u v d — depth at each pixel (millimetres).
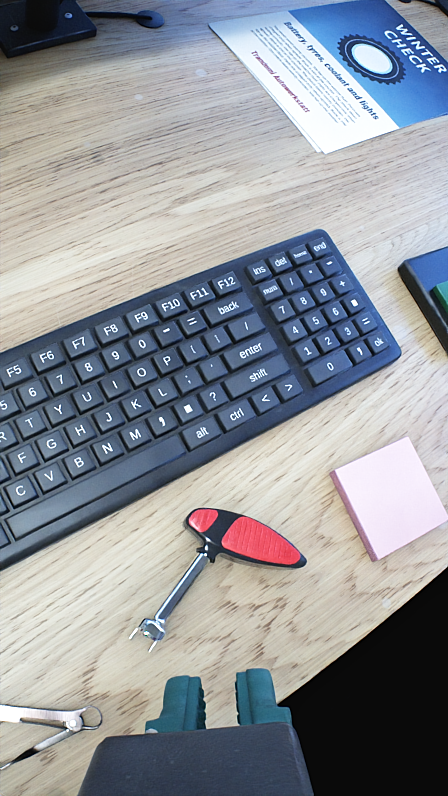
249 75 626
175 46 615
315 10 704
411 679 1410
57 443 415
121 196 526
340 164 610
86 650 393
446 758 1358
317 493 476
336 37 692
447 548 489
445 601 1505
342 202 591
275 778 74
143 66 592
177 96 587
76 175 522
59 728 366
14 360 425
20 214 494
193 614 420
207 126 582
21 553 392
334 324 516
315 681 1353
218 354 477
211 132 580
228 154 575
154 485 432
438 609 1493
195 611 421
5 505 393
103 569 415
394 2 768
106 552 420
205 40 631
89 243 501
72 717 371
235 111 600
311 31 683
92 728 372
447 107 699
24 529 392
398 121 660
